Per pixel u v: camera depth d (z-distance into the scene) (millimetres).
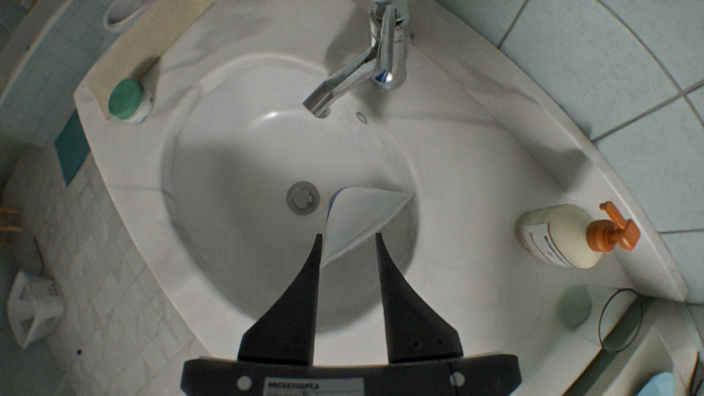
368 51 311
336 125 548
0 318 924
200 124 474
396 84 377
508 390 89
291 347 114
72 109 1466
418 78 384
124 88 368
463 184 357
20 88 1017
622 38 156
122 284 1234
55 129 1440
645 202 239
